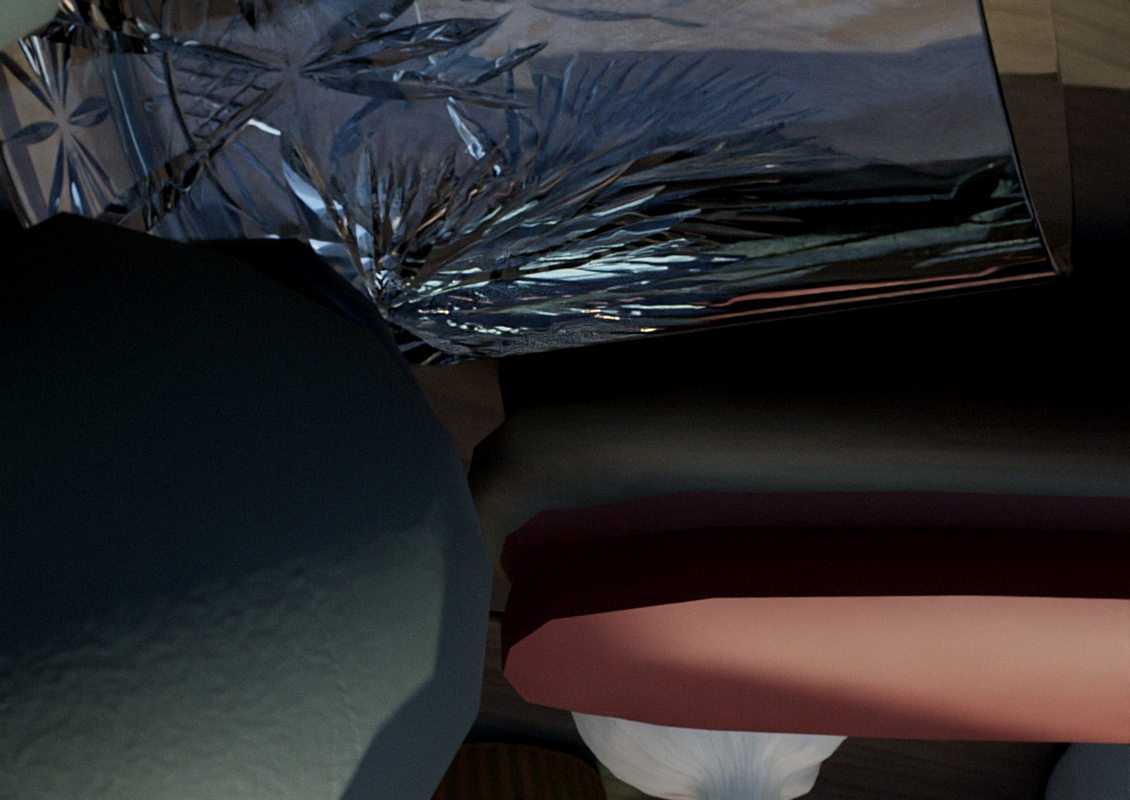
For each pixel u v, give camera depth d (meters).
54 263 0.067
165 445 0.063
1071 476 0.324
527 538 0.324
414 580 0.067
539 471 0.319
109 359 0.064
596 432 0.320
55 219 0.070
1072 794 0.501
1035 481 0.324
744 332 0.330
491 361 0.363
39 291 0.066
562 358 0.323
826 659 0.318
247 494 0.064
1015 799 0.536
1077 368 0.340
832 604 0.311
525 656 0.318
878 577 0.313
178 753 0.063
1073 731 0.345
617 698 0.325
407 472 0.068
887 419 0.322
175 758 0.063
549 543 0.321
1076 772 0.499
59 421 0.063
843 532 0.320
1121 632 0.320
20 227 0.326
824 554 0.314
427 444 0.070
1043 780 0.527
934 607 0.313
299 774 0.065
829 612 0.312
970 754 0.511
